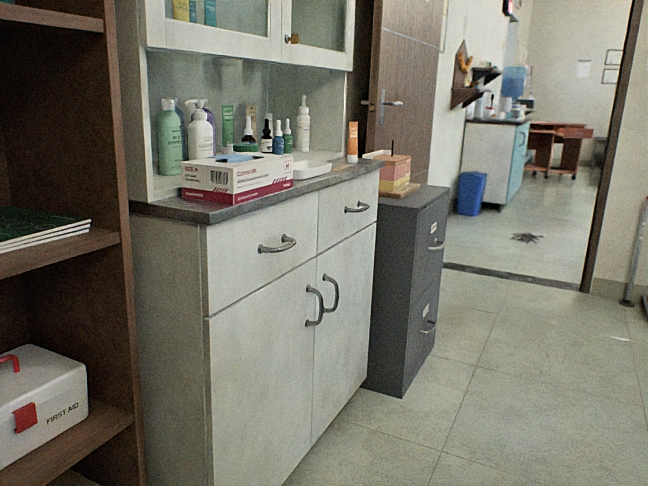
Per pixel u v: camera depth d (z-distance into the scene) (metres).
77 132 0.891
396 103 2.285
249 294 1.080
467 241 3.984
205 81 1.468
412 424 1.758
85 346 1.018
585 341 2.410
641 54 2.635
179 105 1.388
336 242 1.439
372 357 1.908
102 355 1.002
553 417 1.826
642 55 2.634
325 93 1.675
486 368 2.140
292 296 1.245
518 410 1.859
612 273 2.929
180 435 1.060
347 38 1.570
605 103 8.395
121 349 0.974
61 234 0.853
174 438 1.070
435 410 1.841
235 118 1.621
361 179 1.538
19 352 0.989
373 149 2.304
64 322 1.029
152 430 1.094
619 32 8.093
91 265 0.955
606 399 1.949
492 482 1.508
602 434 1.743
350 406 1.845
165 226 0.944
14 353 0.985
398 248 1.764
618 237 2.874
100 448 1.075
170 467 1.097
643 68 2.645
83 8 0.822
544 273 3.323
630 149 2.752
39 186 0.966
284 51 1.258
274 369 1.218
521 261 3.548
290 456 1.376
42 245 0.812
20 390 0.869
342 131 1.681
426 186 2.105
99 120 0.863
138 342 1.048
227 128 1.489
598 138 8.353
